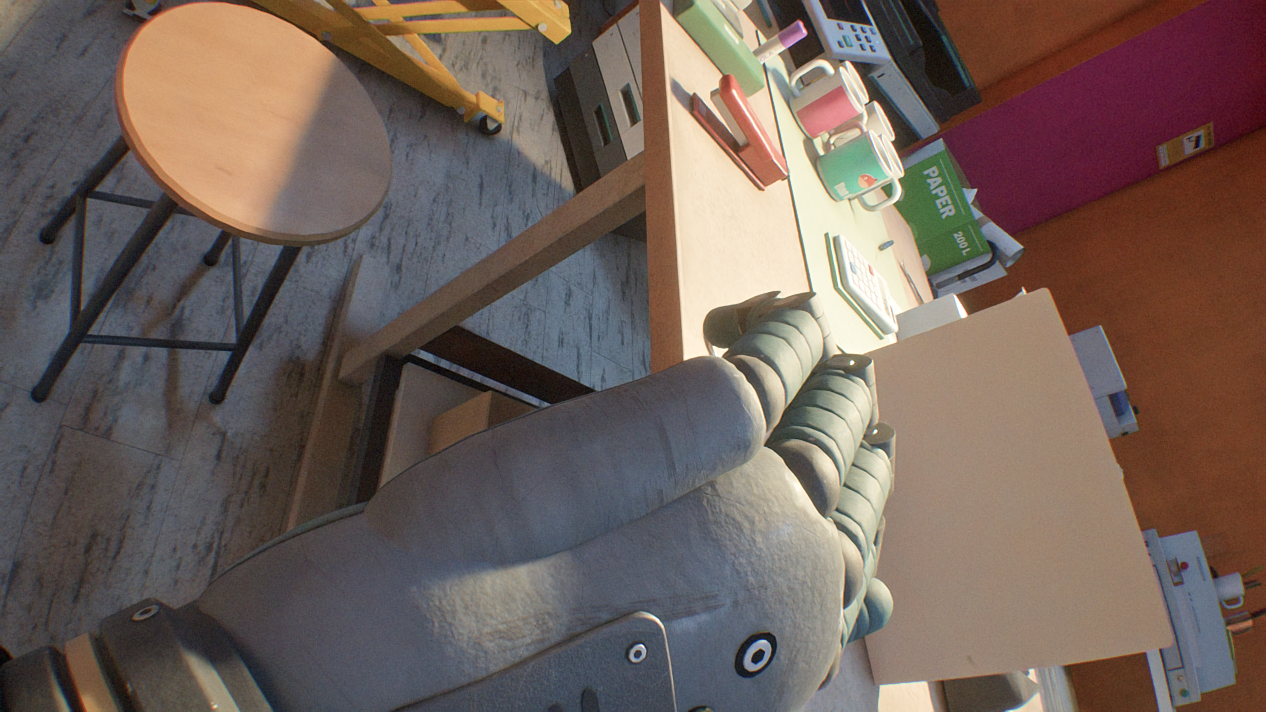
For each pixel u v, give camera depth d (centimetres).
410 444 102.0
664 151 61.9
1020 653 47.0
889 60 161.4
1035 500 48.9
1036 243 303.5
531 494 8.6
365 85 162.5
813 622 10.4
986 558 50.4
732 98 67.1
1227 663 160.7
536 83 226.9
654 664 8.7
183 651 6.5
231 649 6.9
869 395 14.3
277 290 84.0
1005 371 52.7
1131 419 223.1
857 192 100.3
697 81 74.6
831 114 99.2
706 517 9.5
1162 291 255.3
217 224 58.7
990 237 195.8
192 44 61.2
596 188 80.4
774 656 10.0
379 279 131.4
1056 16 224.1
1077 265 285.6
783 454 11.1
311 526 8.6
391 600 7.7
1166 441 234.2
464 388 114.7
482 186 183.9
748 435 9.9
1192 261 250.4
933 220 188.1
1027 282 299.6
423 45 166.8
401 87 172.7
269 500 108.7
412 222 158.4
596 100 211.6
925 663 51.5
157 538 92.7
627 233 223.1
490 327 165.9
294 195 65.1
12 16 96.4
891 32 161.9
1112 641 43.0
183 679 6.2
